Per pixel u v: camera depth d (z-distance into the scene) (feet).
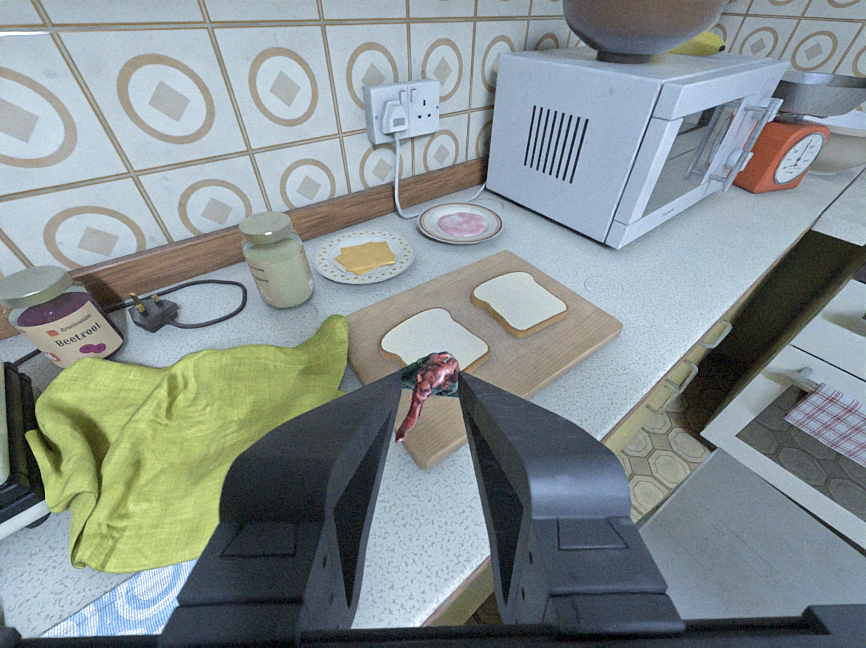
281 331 1.628
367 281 1.825
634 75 1.701
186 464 1.141
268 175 1.916
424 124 2.239
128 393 1.310
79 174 1.462
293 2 1.600
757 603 0.871
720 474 1.105
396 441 0.383
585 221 2.211
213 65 1.544
